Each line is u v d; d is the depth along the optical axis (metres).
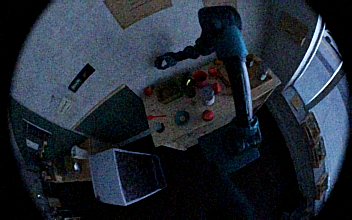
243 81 0.276
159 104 0.841
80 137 0.992
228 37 0.215
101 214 1.261
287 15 0.264
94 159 0.774
